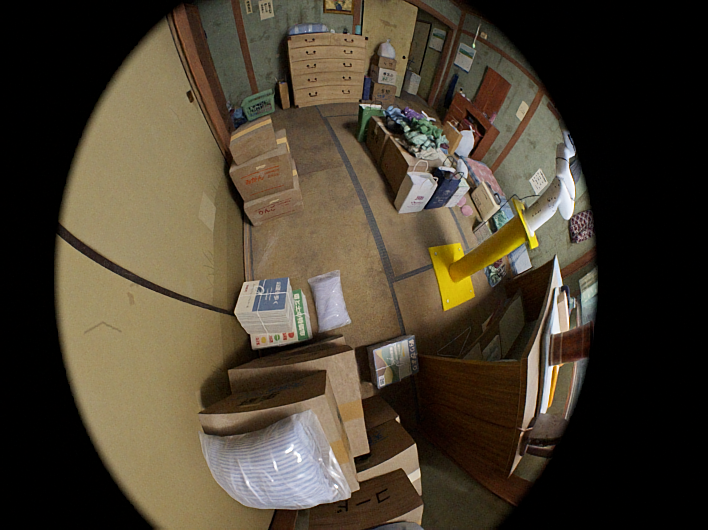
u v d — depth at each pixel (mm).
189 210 456
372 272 967
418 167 859
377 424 497
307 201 1109
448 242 1024
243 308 541
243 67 976
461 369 420
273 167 722
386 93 1527
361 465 315
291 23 596
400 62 1172
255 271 978
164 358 231
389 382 676
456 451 331
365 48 870
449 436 428
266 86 1380
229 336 597
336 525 134
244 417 203
